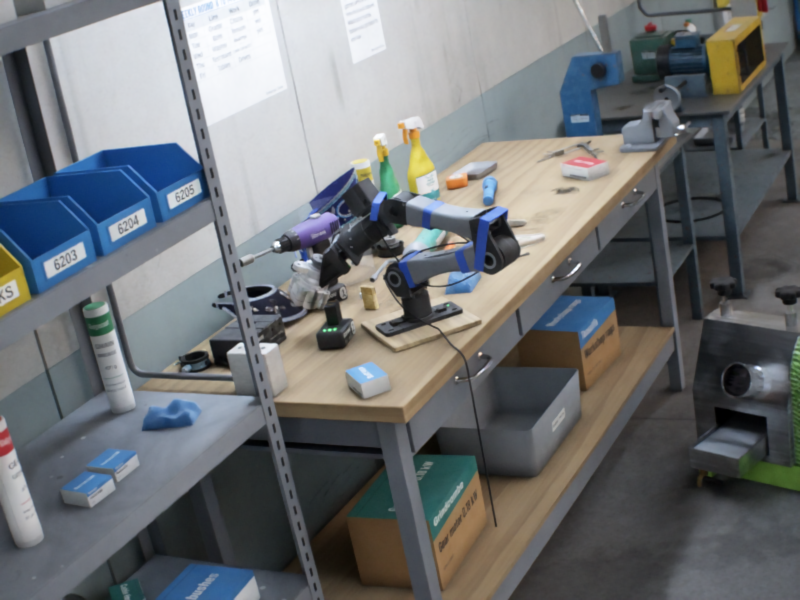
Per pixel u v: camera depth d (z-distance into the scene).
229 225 2.410
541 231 3.364
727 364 3.656
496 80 4.591
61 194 2.325
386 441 2.604
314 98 3.531
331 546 3.340
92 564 2.071
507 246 2.652
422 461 3.261
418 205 2.723
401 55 3.968
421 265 2.774
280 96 3.384
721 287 3.658
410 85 4.020
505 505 3.371
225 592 2.542
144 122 2.897
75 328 2.670
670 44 5.458
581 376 3.927
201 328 3.092
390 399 2.532
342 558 3.271
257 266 3.298
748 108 7.972
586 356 3.927
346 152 3.682
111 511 2.180
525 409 3.870
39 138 2.552
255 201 3.288
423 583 2.714
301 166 3.476
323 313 3.083
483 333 2.807
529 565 3.214
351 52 3.701
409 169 3.751
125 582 2.718
